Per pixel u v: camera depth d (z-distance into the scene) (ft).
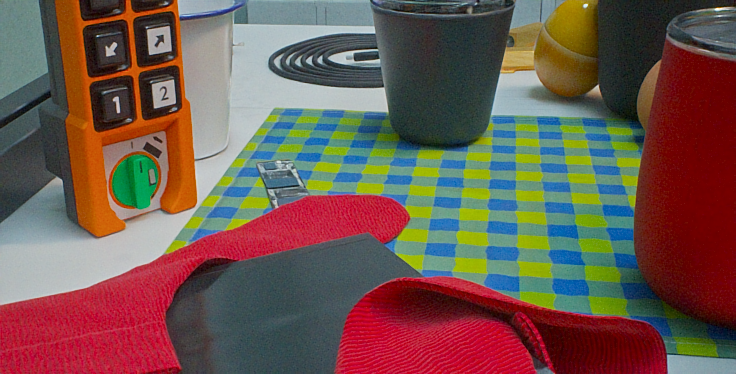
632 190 1.672
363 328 1.051
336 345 1.066
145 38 1.485
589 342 1.147
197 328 1.122
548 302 1.302
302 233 1.511
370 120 2.087
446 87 1.815
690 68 1.129
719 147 1.111
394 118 1.919
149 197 1.597
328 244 1.331
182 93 1.568
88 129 1.472
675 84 1.157
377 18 1.840
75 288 1.382
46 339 1.091
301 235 1.503
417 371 0.985
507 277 1.375
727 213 1.123
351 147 1.923
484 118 1.892
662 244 1.206
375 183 1.734
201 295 1.201
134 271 1.402
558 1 8.854
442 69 1.796
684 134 1.147
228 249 1.451
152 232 1.561
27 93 1.940
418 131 1.880
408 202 1.646
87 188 1.511
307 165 1.826
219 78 1.837
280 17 5.622
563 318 1.043
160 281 1.214
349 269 1.255
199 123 1.843
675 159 1.164
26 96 1.919
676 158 1.162
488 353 1.001
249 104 2.235
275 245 1.456
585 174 1.749
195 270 1.308
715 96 1.104
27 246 1.522
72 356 1.053
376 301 1.075
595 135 1.954
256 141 1.968
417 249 1.469
